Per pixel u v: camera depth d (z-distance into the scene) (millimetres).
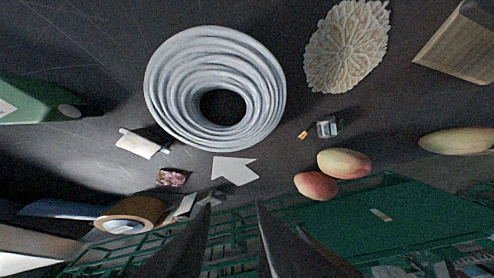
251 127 131
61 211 203
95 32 114
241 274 1200
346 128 209
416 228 884
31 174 197
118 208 214
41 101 111
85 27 111
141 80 139
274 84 108
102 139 175
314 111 184
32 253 187
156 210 243
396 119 209
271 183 278
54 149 176
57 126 158
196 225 60
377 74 162
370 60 148
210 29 82
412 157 276
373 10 122
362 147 240
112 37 117
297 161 244
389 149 252
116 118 160
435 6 128
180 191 261
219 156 216
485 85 189
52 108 118
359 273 110
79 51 120
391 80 169
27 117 117
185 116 120
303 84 160
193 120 121
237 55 94
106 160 196
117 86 140
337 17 122
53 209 199
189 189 260
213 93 155
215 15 115
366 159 172
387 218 992
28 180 203
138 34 117
